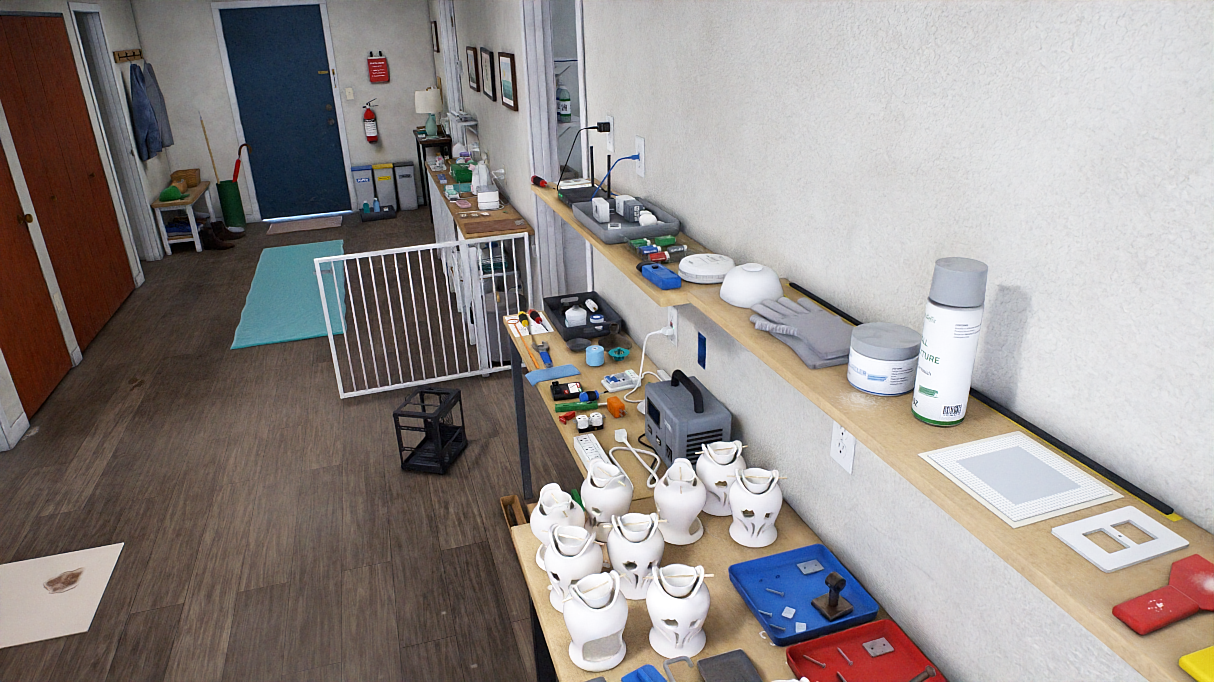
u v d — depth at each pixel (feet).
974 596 3.688
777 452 5.520
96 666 7.674
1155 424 2.633
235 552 9.363
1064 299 2.935
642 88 7.046
